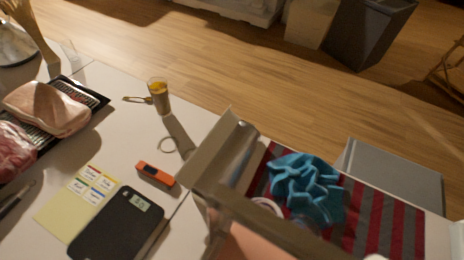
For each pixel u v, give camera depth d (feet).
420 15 10.176
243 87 6.865
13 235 1.981
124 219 2.027
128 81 3.306
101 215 2.046
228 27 9.161
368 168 3.262
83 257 1.834
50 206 2.143
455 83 6.573
